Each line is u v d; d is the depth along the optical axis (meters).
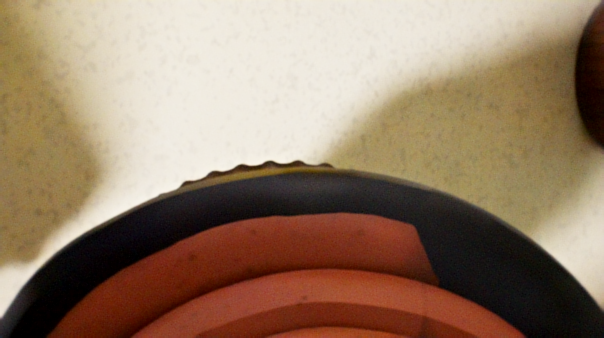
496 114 0.332
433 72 0.316
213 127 0.276
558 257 0.354
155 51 0.265
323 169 0.102
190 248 0.099
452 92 0.321
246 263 0.099
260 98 0.283
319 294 0.094
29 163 0.250
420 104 0.315
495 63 0.330
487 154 0.332
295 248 0.099
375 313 0.094
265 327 0.093
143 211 0.101
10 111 0.246
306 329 0.092
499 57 0.331
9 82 0.245
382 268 0.100
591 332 0.104
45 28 0.249
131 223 0.100
